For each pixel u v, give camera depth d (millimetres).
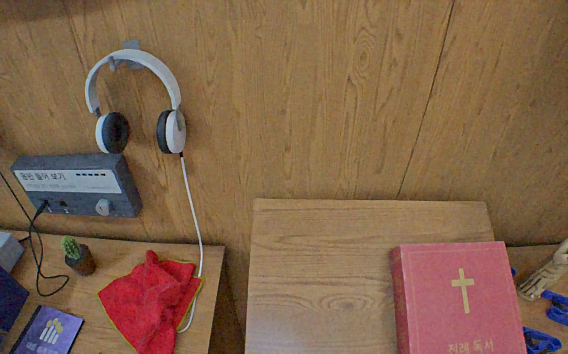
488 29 391
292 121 526
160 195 656
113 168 547
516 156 554
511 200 643
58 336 532
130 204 614
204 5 394
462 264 426
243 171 605
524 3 358
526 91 454
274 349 421
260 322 440
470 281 413
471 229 506
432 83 466
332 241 501
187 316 604
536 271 588
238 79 474
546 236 743
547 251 729
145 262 686
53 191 594
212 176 615
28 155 581
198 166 598
